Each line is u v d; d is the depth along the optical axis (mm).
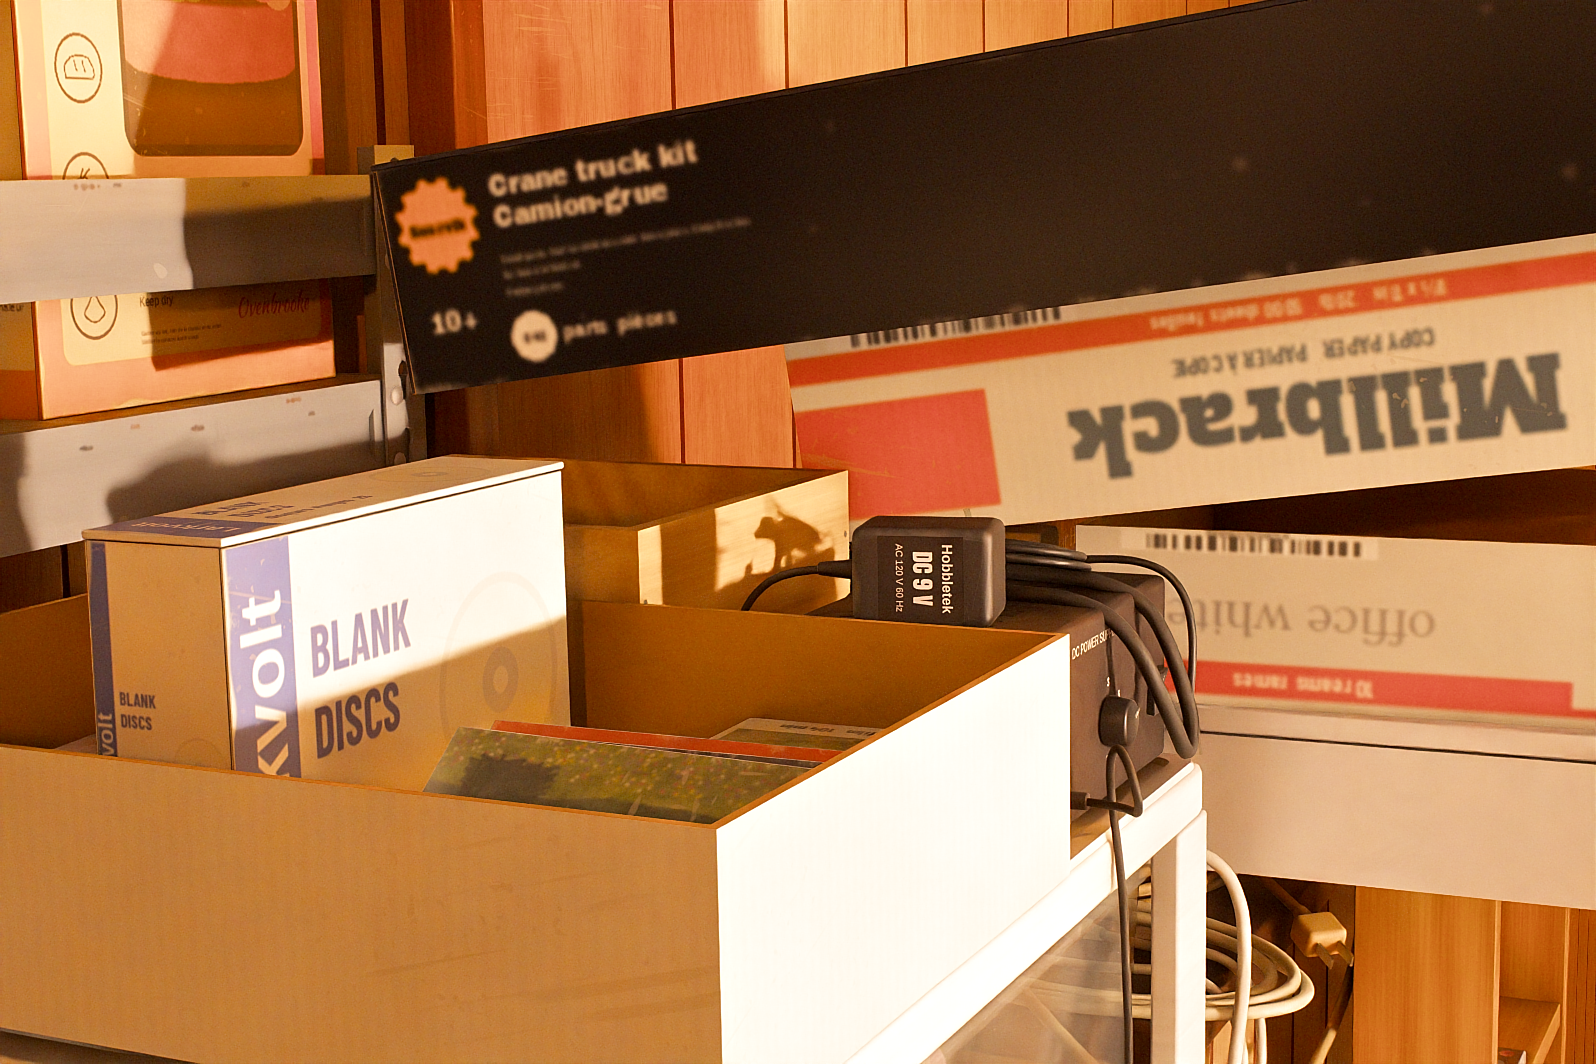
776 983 700
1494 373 1082
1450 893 1138
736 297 1056
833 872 733
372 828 713
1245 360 1122
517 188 1089
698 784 768
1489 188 925
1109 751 967
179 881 750
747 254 1050
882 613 983
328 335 1342
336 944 726
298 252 1265
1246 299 1116
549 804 780
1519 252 1069
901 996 788
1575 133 910
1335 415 1111
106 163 1169
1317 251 955
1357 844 1153
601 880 679
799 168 1034
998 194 1001
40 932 779
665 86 1594
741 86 1694
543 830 686
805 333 1047
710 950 667
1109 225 986
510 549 929
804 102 1027
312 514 822
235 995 747
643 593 1016
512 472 928
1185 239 975
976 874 846
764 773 764
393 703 862
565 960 689
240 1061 750
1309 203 953
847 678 966
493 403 1415
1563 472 1389
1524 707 1119
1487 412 1086
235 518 816
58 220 1101
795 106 1029
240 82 1261
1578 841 1109
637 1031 682
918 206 1016
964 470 1182
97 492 1136
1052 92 985
